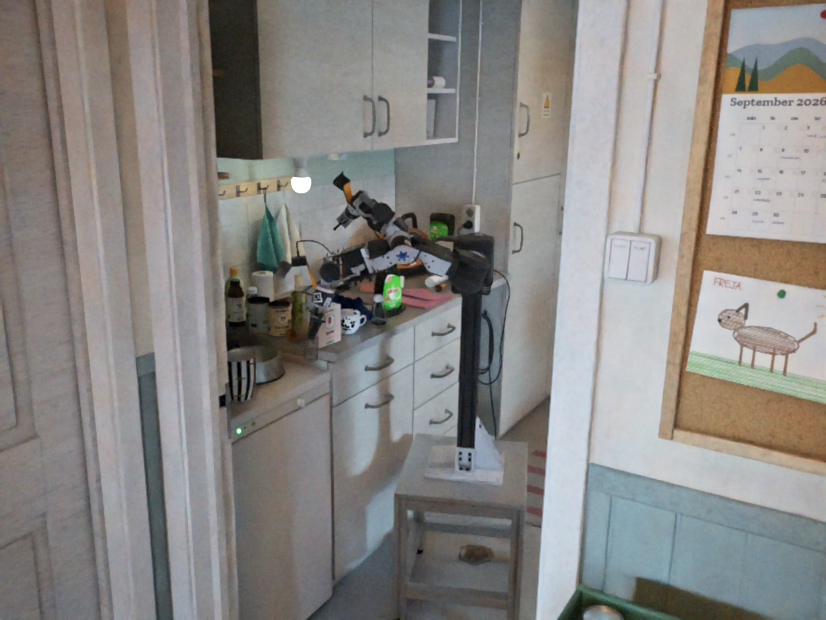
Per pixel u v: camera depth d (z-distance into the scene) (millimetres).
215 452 1698
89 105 1406
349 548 2618
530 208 3568
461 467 2512
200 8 1491
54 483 1569
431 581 2743
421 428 2947
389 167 3593
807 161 928
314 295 2187
